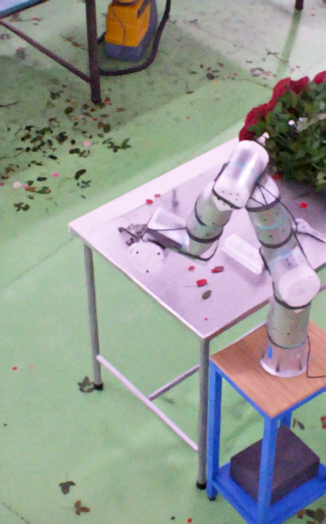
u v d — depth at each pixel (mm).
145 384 4286
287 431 3795
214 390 3457
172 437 4084
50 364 4360
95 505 3843
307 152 3905
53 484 3910
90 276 3855
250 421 4148
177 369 4349
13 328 4512
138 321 4554
